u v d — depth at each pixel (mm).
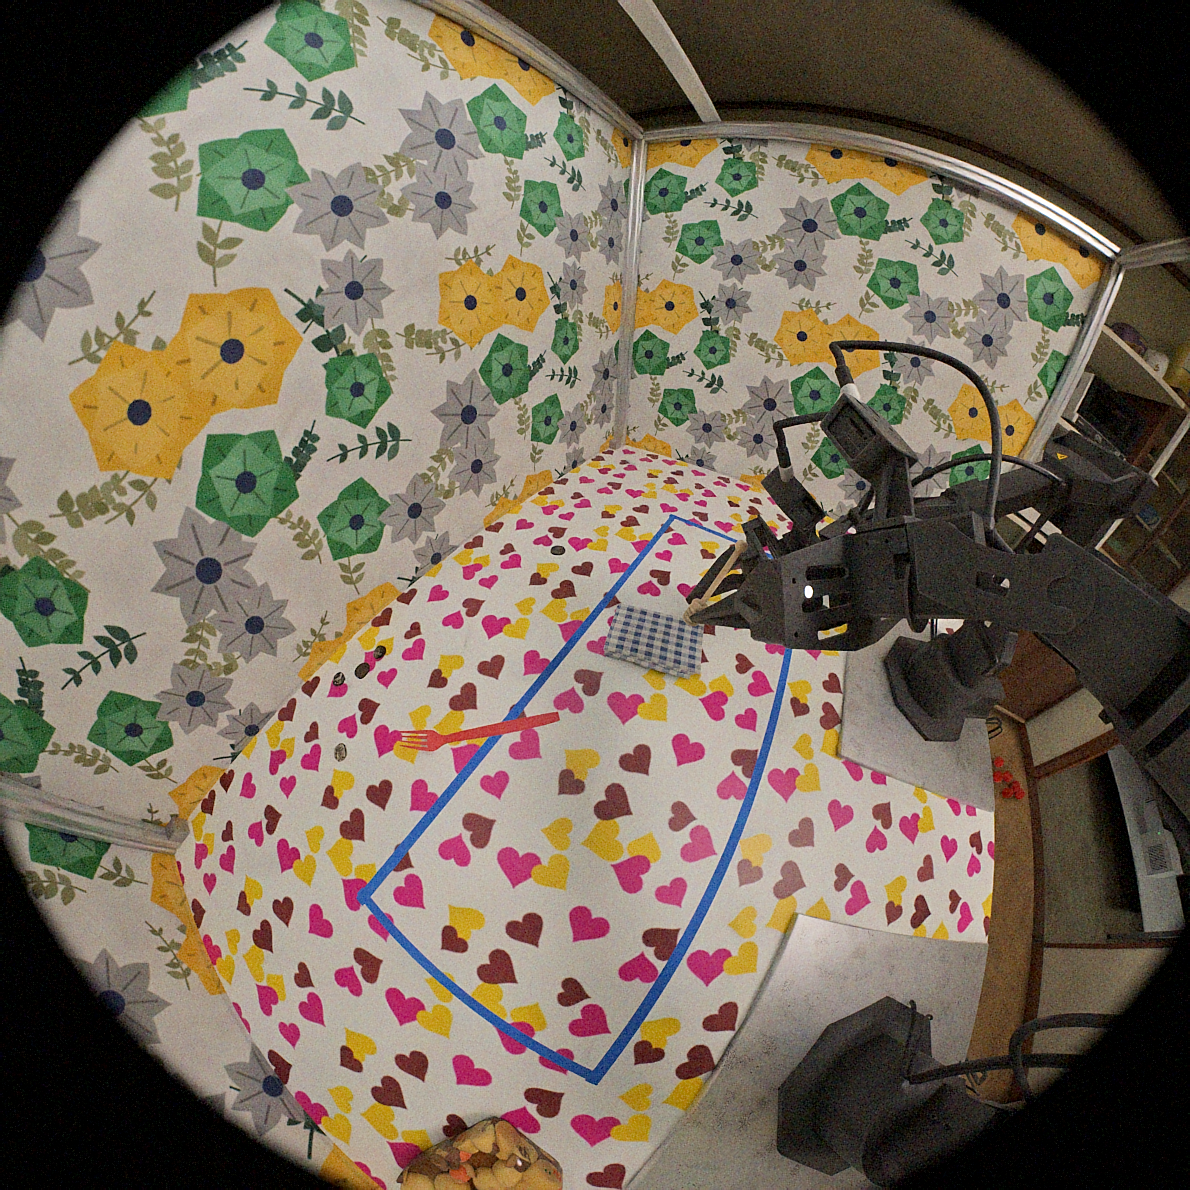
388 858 202
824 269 372
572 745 329
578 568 533
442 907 180
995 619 62
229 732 203
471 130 131
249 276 89
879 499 120
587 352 618
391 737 303
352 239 149
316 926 116
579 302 510
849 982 104
